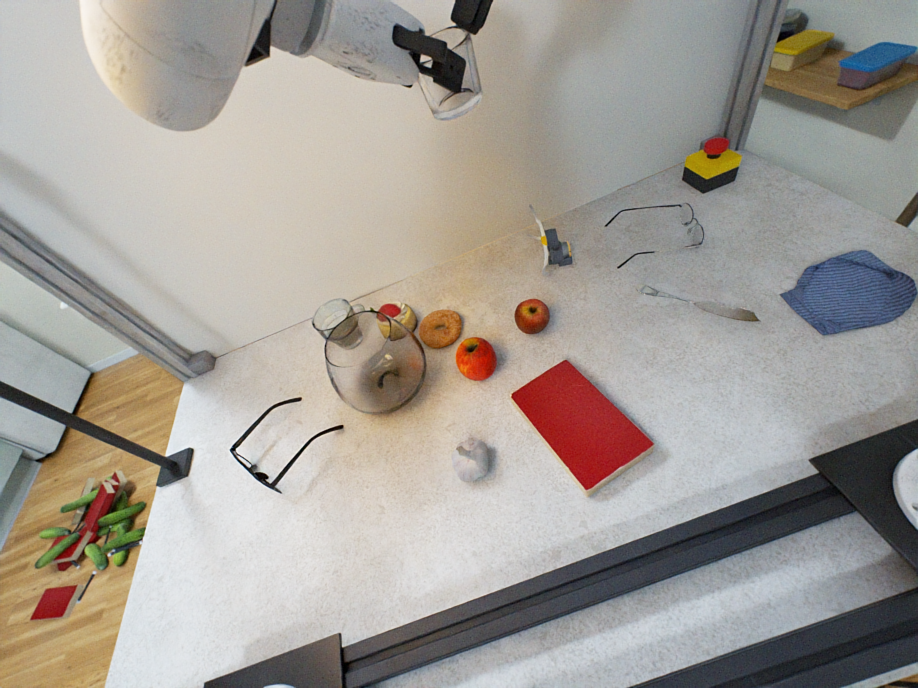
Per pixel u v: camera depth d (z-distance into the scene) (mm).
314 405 738
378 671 421
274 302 852
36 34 483
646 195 828
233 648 516
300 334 882
